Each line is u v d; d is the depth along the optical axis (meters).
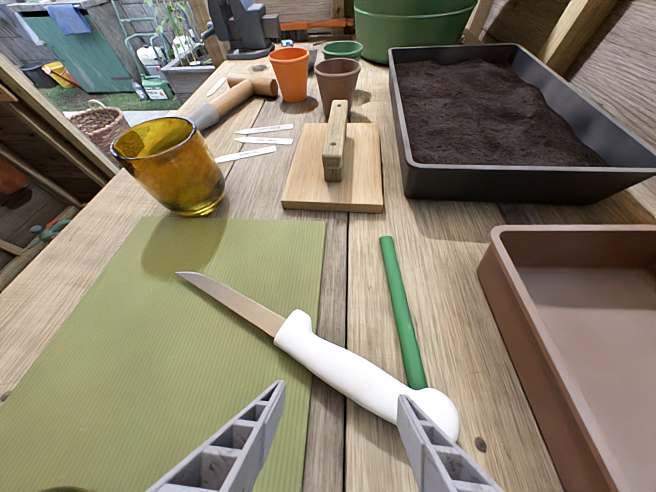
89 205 0.276
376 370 0.140
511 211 0.236
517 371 0.149
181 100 1.930
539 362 0.128
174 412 0.148
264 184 0.283
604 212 0.229
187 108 0.423
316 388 0.154
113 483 0.130
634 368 0.150
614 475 0.090
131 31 2.519
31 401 0.156
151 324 0.183
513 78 0.345
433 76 0.358
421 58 0.402
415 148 0.251
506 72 0.356
